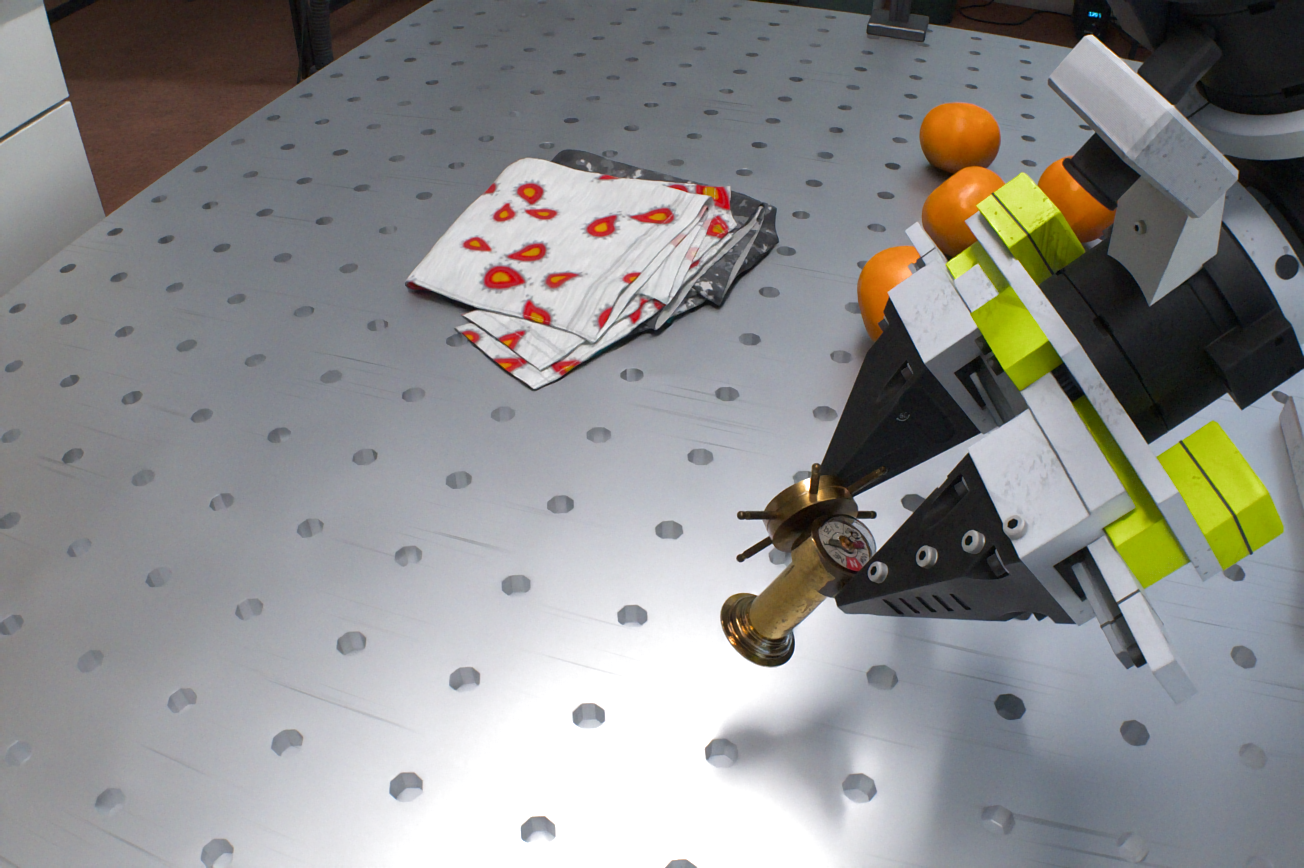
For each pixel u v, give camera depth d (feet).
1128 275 0.807
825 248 2.052
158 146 8.192
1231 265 0.750
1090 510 0.733
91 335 1.856
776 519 1.019
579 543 1.427
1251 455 1.548
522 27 3.197
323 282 1.977
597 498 1.497
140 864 1.033
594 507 1.482
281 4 11.429
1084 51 0.673
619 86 2.758
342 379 1.728
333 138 2.531
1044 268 0.973
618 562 1.399
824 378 1.714
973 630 1.293
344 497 1.502
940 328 0.980
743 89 2.738
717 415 1.641
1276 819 1.041
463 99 2.707
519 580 1.391
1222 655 1.238
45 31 2.428
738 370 1.733
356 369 1.750
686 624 1.313
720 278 1.894
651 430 1.614
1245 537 0.740
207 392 1.707
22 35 2.354
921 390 0.993
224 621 1.315
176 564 1.395
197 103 8.941
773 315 1.862
